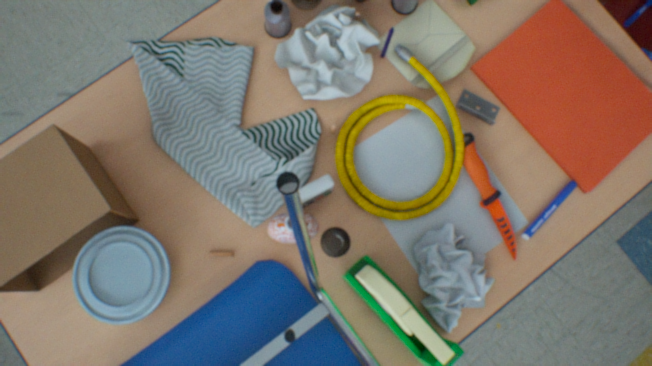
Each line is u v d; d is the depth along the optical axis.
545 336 1.601
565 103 0.968
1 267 0.746
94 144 0.927
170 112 0.935
